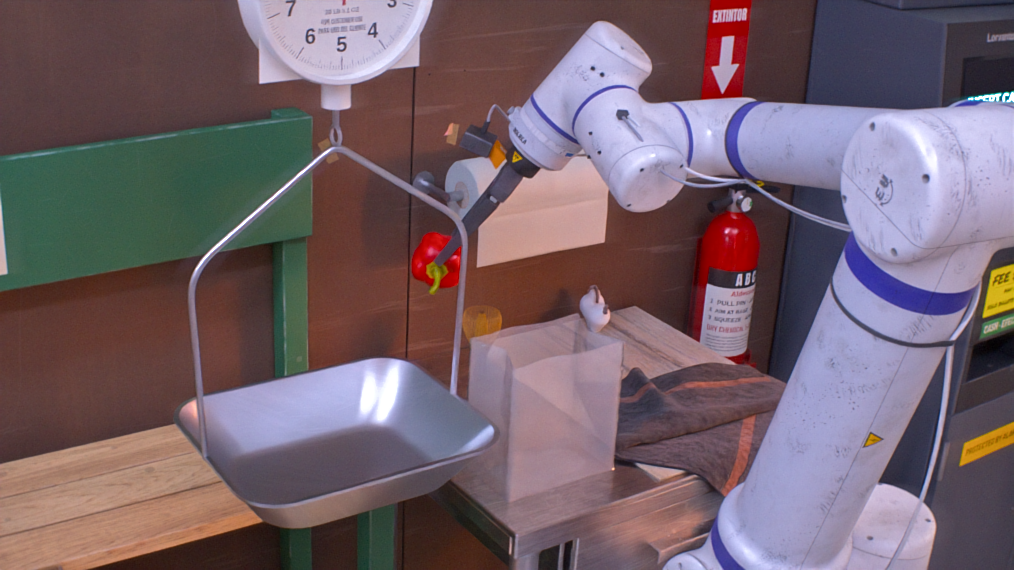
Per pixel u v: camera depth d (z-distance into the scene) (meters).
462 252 1.574
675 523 1.880
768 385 2.098
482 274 2.185
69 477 1.737
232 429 1.609
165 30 1.729
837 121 1.444
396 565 2.200
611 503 1.778
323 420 1.672
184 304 1.892
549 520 1.730
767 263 2.581
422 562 2.340
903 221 1.098
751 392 2.069
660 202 1.637
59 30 1.646
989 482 2.468
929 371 1.222
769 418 2.007
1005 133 1.107
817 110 1.495
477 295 2.195
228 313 1.939
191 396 1.952
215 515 1.678
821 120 1.470
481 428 1.583
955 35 2.177
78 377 1.834
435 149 2.045
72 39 1.660
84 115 1.706
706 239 2.377
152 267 1.842
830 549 1.373
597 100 1.649
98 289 1.806
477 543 2.400
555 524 1.728
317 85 1.890
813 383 1.264
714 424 1.966
